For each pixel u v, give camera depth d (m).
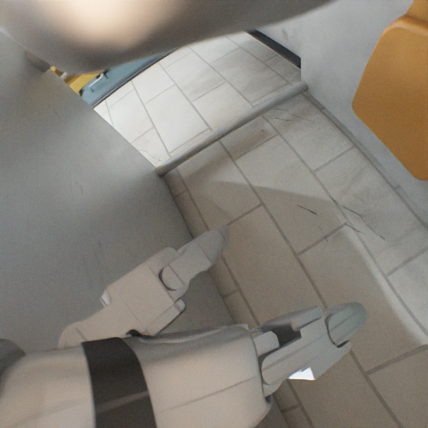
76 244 0.252
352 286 0.584
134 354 0.054
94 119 0.520
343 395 0.505
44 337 0.150
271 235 0.709
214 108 0.935
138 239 0.416
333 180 0.690
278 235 0.702
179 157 0.816
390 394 0.476
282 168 0.760
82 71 0.053
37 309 0.158
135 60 0.054
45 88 0.355
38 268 0.181
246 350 0.064
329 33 0.494
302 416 0.519
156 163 0.943
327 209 0.673
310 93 0.763
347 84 0.551
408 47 0.244
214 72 1.011
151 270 0.094
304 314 0.091
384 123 0.338
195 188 0.846
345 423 0.487
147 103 1.093
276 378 0.066
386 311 0.531
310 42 0.574
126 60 0.051
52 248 0.211
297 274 0.649
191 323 0.411
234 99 0.917
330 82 0.614
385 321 0.524
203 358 0.058
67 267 0.218
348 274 0.598
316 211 0.683
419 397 0.462
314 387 0.533
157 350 0.059
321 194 0.692
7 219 0.174
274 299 0.650
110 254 0.308
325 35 0.509
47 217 0.226
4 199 0.180
